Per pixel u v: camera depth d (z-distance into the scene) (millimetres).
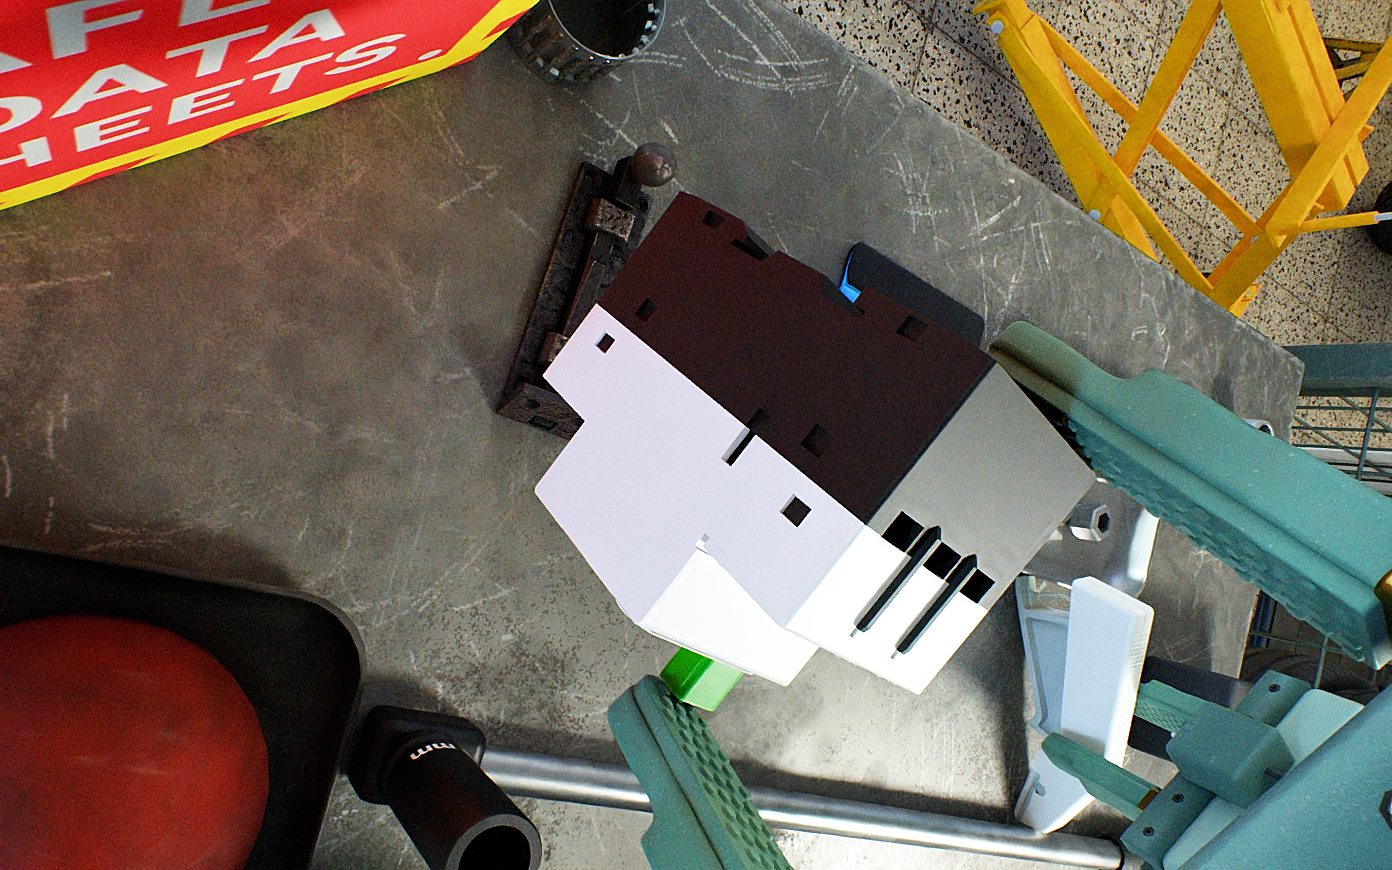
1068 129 1685
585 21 385
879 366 145
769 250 186
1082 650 501
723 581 161
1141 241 1846
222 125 295
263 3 197
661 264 192
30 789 249
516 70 371
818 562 137
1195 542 145
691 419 167
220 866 301
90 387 303
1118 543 578
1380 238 2446
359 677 332
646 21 365
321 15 222
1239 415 649
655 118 404
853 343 150
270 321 330
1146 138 1625
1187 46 1453
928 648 160
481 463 372
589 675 401
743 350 166
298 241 333
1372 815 93
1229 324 637
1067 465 155
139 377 310
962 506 145
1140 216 1695
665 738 163
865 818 460
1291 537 122
